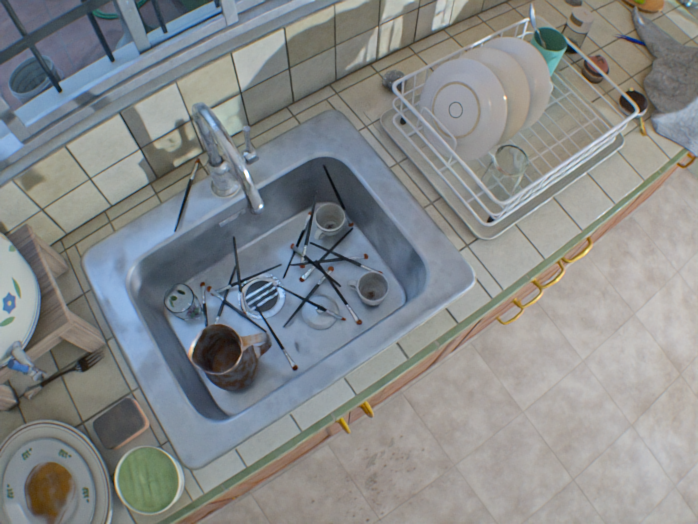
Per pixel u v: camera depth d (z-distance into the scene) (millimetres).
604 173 1046
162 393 868
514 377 1771
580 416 1713
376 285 1110
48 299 777
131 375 881
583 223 999
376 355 899
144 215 998
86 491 770
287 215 1168
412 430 1705
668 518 1556
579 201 1018
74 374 879
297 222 1180
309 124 1080
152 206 1011
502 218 972
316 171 1098
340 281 1127
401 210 1004
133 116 857
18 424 839
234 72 924
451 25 1208
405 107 1093
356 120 1089
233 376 950
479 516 1591
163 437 841
